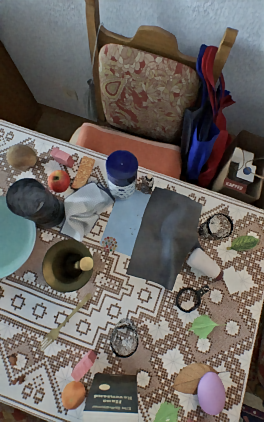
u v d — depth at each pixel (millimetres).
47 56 1205
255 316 750
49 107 1669
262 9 708
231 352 730
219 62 778
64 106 1607
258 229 817
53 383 700
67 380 701
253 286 775
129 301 754
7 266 758
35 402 688
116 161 679
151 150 1080
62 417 677
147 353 723
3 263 761
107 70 866
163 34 766
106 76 893
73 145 868
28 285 757
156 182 840
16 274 763
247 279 778
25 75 1423
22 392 693
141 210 817
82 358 712
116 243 786
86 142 1054
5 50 1227
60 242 659
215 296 764
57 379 701
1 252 768
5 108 1361
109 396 587
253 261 793
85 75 1243
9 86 1335
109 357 718
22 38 1147
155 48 815
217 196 834
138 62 805
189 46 894
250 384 988
